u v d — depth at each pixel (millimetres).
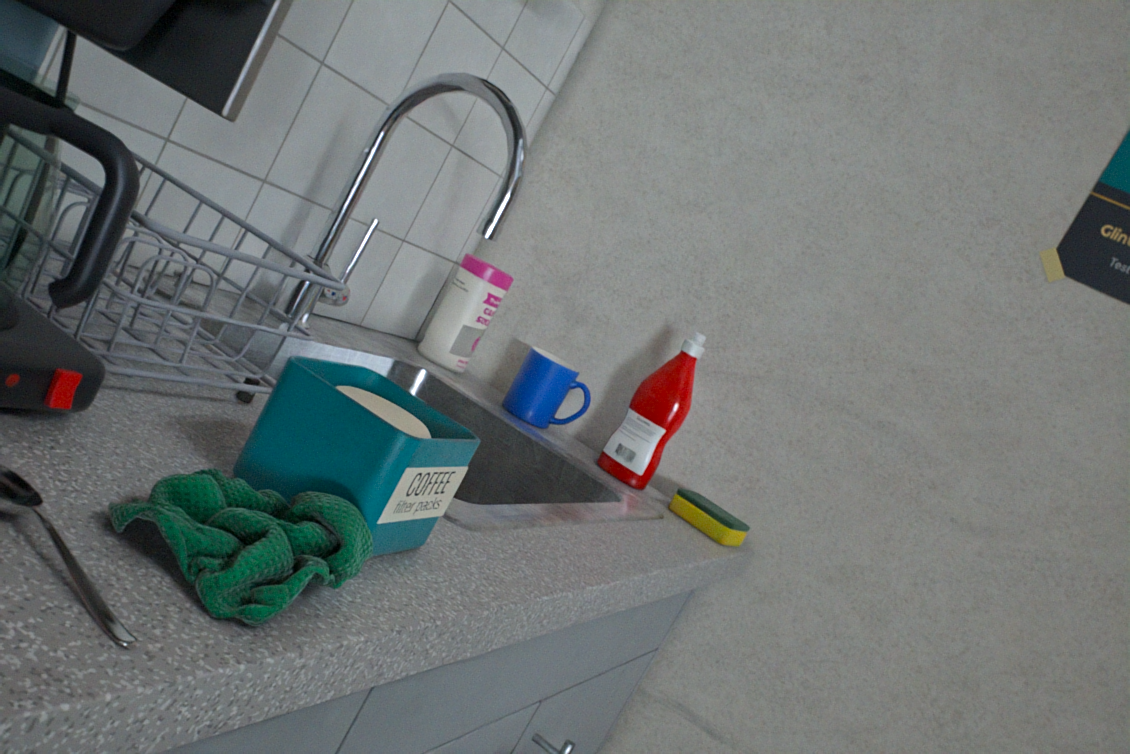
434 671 764
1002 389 1296
